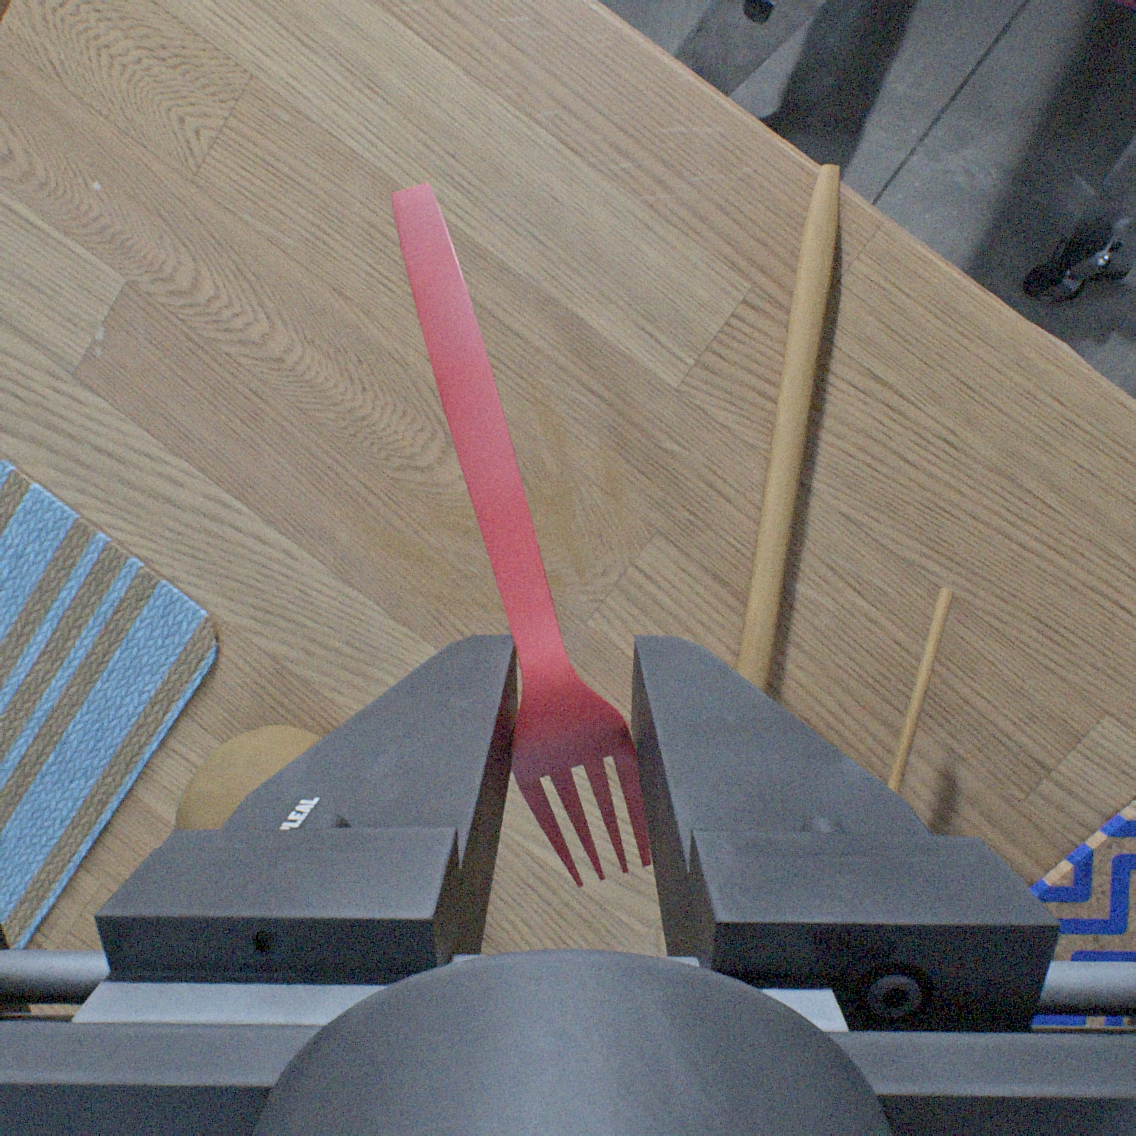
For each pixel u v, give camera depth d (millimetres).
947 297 204
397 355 223
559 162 210
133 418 235
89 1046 53
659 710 108
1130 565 208
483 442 154
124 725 247
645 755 117
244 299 226
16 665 249
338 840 69
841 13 905
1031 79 892
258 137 219
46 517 240
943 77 902
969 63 897
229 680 244
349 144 216
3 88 225
